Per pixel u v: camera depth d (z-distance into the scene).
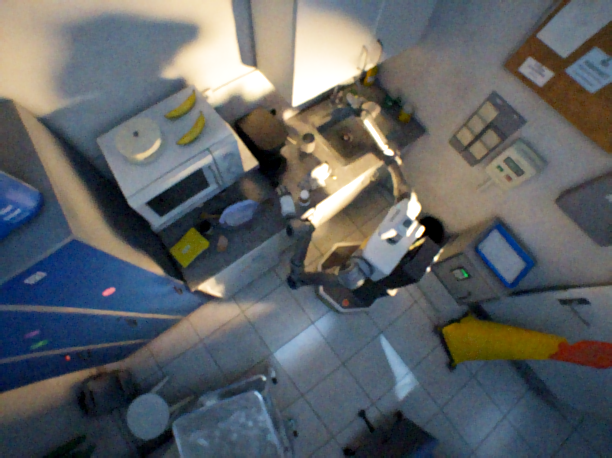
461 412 2.168
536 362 2.021
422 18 1.293
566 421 2.173
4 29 0.691
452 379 2.249
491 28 1.200
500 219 1.794
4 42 0.708
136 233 1.250
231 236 1.640
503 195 1.672
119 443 1.898
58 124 0.958
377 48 1.294
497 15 1.154
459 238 2.140
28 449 1.393
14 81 0.780
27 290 0.727
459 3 1.247
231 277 1.861
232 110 1.513
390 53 1.401
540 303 1.686
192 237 1.561
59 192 0.733
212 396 1.763
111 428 1.920
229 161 1.143
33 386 1.597
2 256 0.650
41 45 0.753
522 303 1.825
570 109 1.118
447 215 2.251
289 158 1.807
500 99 1.350
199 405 1.736
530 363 2.087
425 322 2.394
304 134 1.757
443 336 2.275
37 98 0.849
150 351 2.237
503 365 2.292
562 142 1.223
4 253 0.652
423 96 1.772
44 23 0.722
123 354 2.000
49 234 0.672
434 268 2.116
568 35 1.005
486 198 1.805
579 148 1.182
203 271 1.572
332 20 0.972
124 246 0.994
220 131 1.096
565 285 1.617
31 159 0.737
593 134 1.103
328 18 0.953
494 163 1.495
